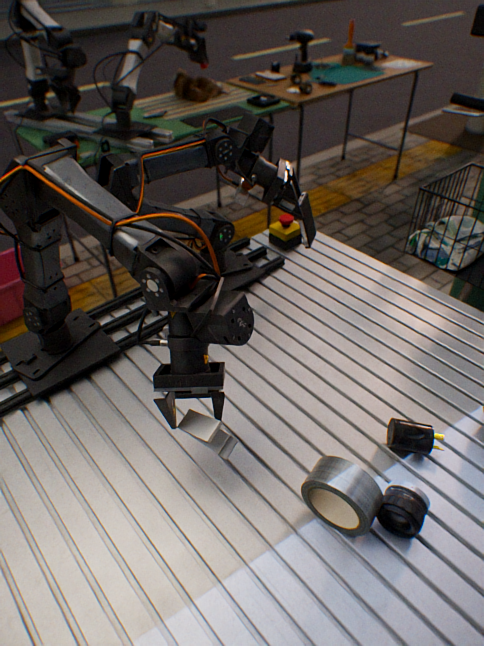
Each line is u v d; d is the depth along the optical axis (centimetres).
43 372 88.2
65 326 91.0
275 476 75.5
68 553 65.8
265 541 67.3
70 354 93.2
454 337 98.7
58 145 62.0
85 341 96.0
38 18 173.3
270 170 100.3
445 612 59.0
